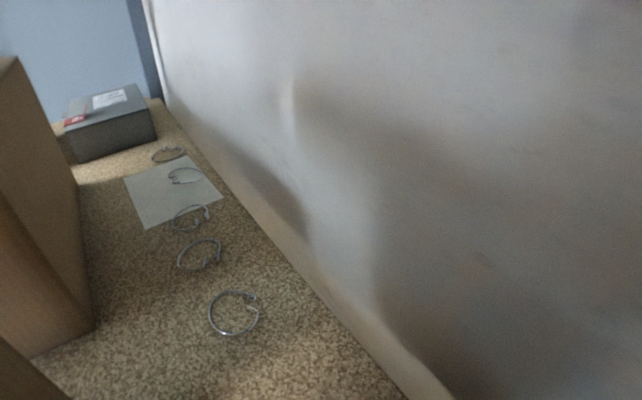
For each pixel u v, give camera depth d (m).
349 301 0.402
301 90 0.324
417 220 0.250
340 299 0.423
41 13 0.802
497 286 0.204
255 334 0.339
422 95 0.204
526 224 0.173
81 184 0.582
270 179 0.482
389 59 0.215
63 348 0.319
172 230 0.473
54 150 0.477
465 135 0.188
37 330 0.298
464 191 0.203
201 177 0.580
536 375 0.198
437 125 0.203
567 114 0.137
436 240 0.239
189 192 0.548
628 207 0.127
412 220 0.254
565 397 0.184
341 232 0.357
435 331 0.277
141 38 0.851
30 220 0.273
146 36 0.856
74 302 0.309
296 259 0.509
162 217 0.497
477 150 0.185
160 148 0.683
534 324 0.188
